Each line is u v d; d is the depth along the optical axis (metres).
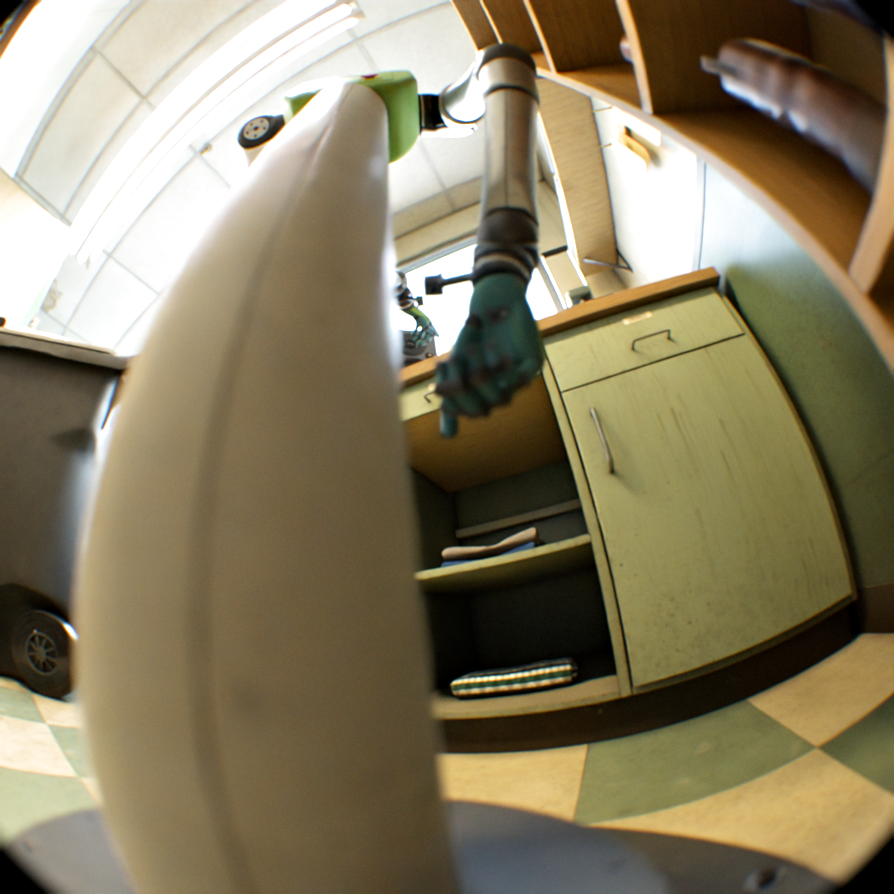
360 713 0.080
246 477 0.093
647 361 0.699
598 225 1.321
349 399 0.129
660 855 0.111
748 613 0.430
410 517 0.148
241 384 0.105
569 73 0.379
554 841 0.109
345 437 0.120
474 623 1.202
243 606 0.076
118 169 1.191
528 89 0.323
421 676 0.109
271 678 0.071
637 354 0.715
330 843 0.051
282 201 0.163
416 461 1.109
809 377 0.473
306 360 0.122
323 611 0.088
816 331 0.411
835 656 0.314
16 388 0.623
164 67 0.934
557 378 0.774
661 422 0.631
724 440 0.562
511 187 0.343
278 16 0.789
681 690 0.460
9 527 0.505
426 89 1.530
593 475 0.652
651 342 0.711
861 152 0.057
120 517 0.078
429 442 1.014
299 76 1.316
